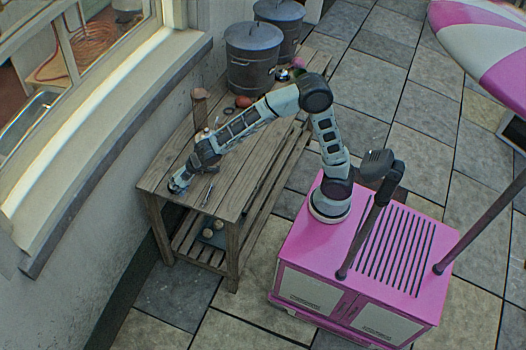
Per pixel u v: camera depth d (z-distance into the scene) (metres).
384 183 1.091
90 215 1.435
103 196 1.471
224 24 1.709
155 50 1.427
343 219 1.772
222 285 2.295
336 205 1.665
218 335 2.191
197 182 1.606
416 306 1.677
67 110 1.206
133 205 1.756
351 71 3.106
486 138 3.007
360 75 3.098
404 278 1.719
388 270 1.724
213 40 1.701
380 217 1.819
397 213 1.835
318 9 3.175
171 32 1.482
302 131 2.602
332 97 1.183
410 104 3.026
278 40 1.548
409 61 3.284
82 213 1.373
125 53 1.347
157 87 1.405
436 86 3.182
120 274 1.912
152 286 2.251
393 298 1.679
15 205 1.108
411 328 1.771
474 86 3.286
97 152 1.240
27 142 1.092
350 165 1.589
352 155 2.737
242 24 1.564
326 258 1.714
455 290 2.432
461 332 2.334
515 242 2.634
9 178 1.075
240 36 1.521
